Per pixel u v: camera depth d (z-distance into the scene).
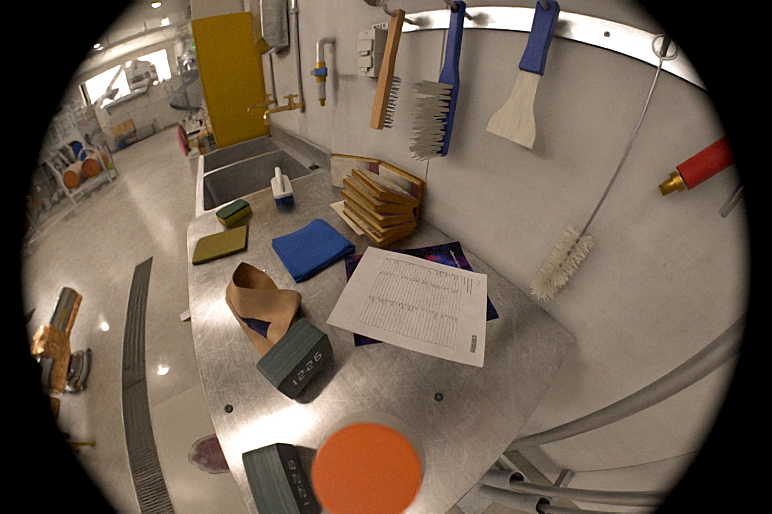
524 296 0.443
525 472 0.667
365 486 0.081
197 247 0.496
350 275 0.466
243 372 0.307
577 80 0.201
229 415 0.256
